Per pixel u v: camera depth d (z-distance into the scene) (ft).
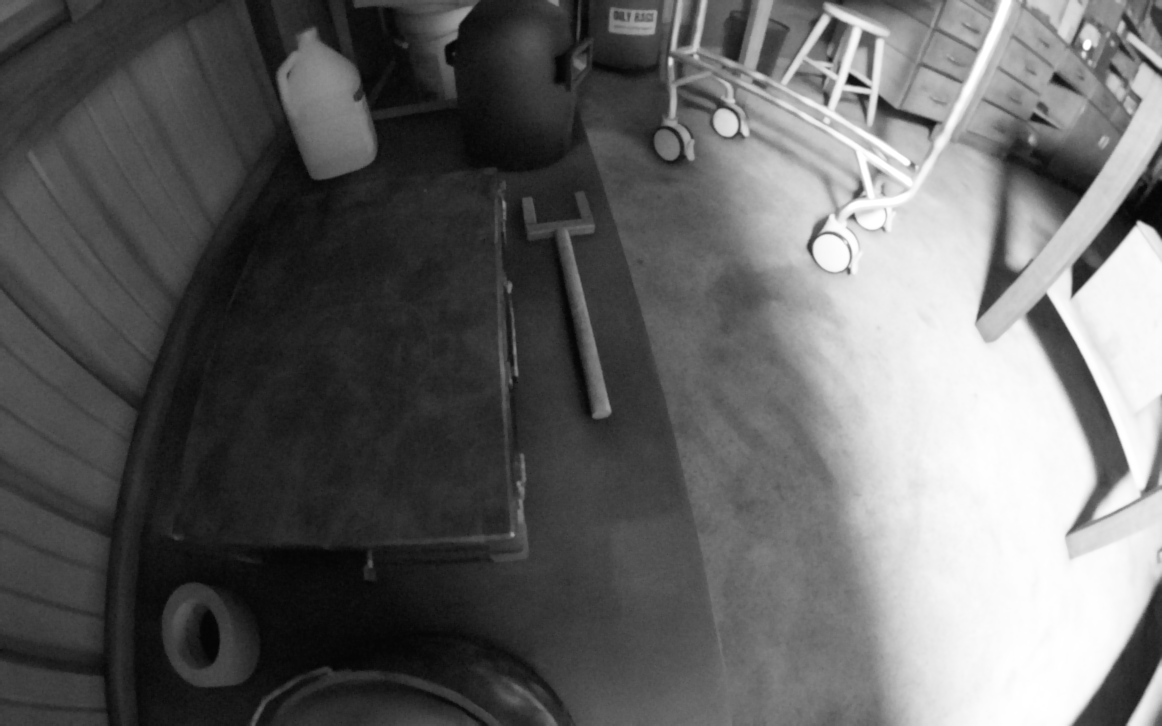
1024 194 4.612
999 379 2.514
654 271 2.909
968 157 4.884
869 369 2.529
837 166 3.939
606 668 1.139
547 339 1.784
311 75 1.892
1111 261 1.519
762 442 2.253
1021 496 1.979
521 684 0.914
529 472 1.483
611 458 1.518
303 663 1.071
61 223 1.100
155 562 1.160
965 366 2.570
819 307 2.799
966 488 2.052
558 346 1.766
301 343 1.218
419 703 0.653
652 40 4.576
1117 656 1.028
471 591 1.259
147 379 1.814
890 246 3.256
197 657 0.953
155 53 1.499
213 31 2.009
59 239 1.102
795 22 4.941
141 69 1.426
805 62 4.626
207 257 2.355
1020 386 2.481
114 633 1.072
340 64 1.975
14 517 0.731
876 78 4.169
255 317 1.272
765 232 3.203
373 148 2.482
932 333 2.729
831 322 2.731
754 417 2.335
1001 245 3.561
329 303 1.305
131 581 1.305
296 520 0.932
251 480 0.976
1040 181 5.263
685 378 2.463
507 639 1.182
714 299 2.792
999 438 2.233
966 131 4.886
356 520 0.947
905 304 2.874
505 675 0.920
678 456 1.525
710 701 1.070
